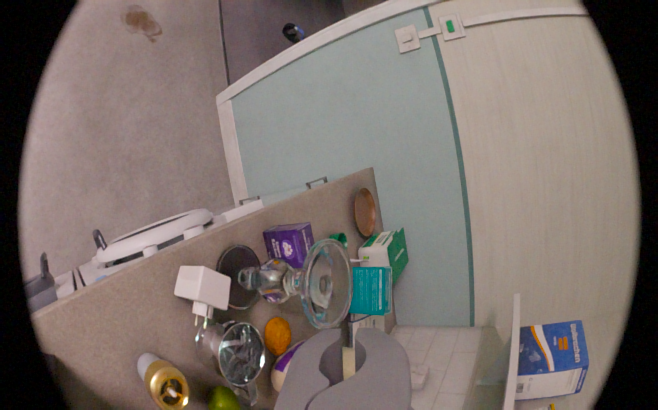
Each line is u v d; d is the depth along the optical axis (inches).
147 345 15.95
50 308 9.94
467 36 31.90
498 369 27.90
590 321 27.07
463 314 41.51
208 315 17.27
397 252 38.38
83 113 34.86
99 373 12.20
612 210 23.81
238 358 21.62
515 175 32.96
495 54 30.39
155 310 16.98
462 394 28.84
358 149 45.80
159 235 26.14
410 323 47.44
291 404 4.60
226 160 63.98
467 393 28.63
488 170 35.15
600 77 20.94
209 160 60.19
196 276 17.14
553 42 24.49
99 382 12.00
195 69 56.79
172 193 52.25
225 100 59.95
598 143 23.79
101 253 24.52
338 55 43.60
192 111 56.53
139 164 46.06
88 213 36.49
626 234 22.31
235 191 64.39
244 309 23.70
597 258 26.44
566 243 29.71
